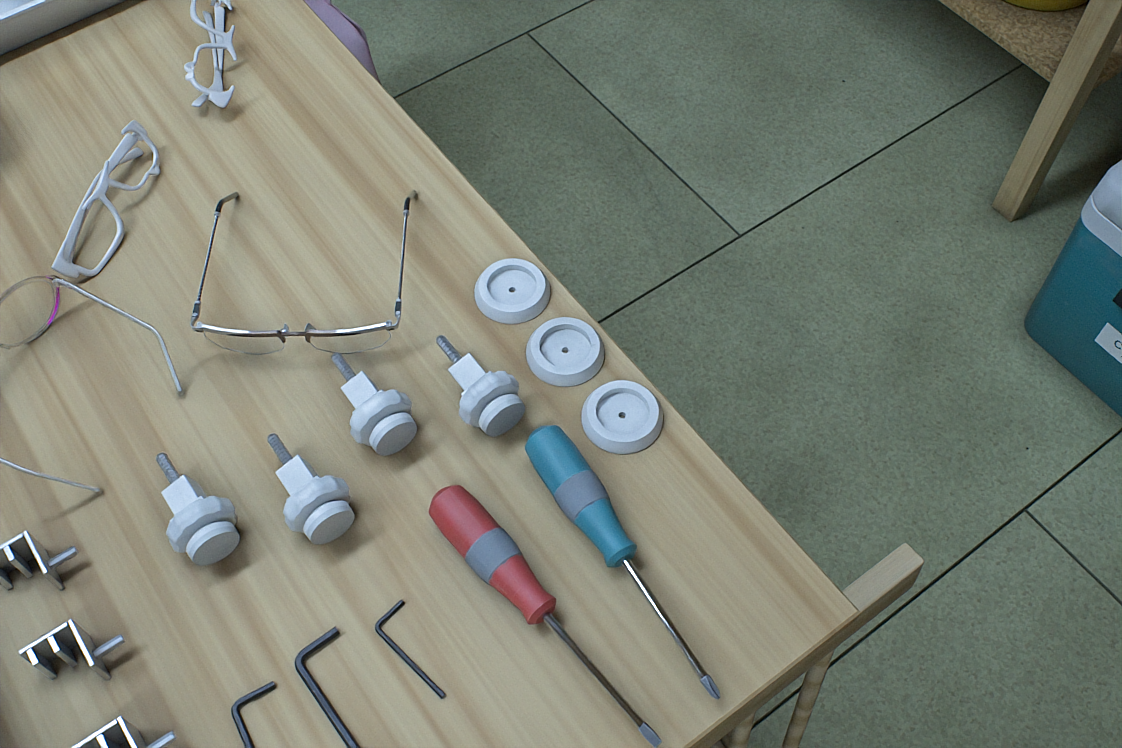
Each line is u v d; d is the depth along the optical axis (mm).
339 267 815
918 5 2073
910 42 2018
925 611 1442
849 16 2056
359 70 926
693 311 1698
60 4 932
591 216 1799
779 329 1680
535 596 656
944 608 1444
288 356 773
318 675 653
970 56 1998
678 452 732
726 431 1586
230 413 749
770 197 1820
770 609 674
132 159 874
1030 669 1399
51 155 877
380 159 872
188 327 787
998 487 1537
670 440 737
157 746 615
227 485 720
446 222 837
